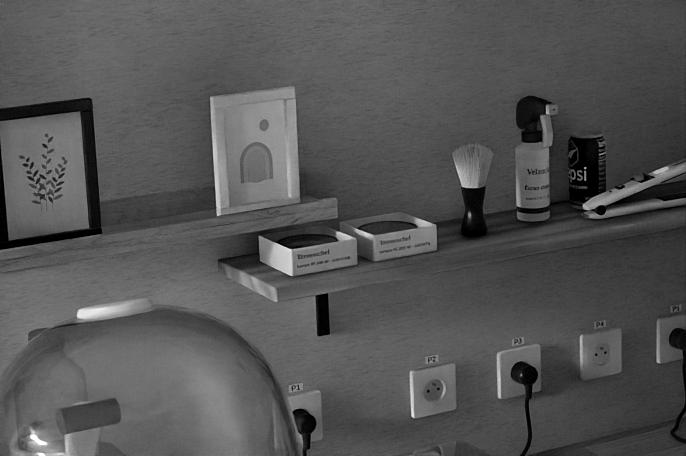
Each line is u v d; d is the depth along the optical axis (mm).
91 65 2651
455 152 2870
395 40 2880
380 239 2748
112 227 2685
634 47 3100
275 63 2789
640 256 3190
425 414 3031
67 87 2640
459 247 2814
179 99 2726
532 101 2909
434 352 3025
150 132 2714
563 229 2897
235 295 2831
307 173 2850
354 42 2846
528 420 3103
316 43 2815
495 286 3058
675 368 3275
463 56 2944
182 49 2713
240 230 2690
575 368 3169
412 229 2772
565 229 2897
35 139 2556
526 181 2937
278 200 2745
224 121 2679
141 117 2702
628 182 2985
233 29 2745
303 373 2915
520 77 3003
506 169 3024
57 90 2634
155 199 2725
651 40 3114
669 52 3136
